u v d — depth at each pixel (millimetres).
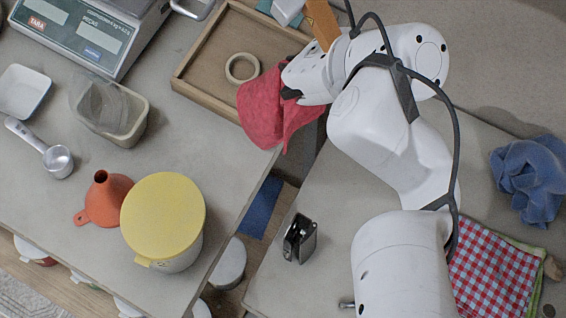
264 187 1838
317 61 815
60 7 1180
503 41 1123
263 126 1041
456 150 617
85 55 1154
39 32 1177
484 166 1228
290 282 1123
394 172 691
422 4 1155
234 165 1099
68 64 1188
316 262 1140
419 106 1287
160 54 1201
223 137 1123
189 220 953
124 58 1143
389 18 1223
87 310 1684
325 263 1139
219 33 1205
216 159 1104
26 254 1653
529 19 1062
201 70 1167
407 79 671
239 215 1059
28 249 1659
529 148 1144
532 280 1107
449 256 630
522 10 1057
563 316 1103
